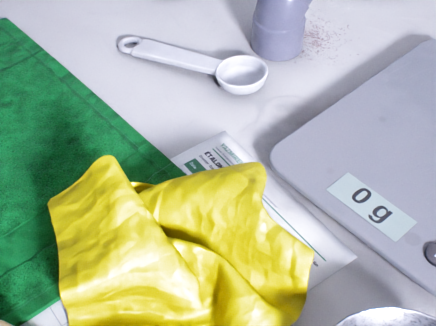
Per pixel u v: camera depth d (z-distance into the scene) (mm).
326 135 512
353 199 469
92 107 551
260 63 572
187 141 532
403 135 512
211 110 556
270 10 568
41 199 486
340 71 590
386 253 439
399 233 449
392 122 521
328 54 606
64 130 533
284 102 563
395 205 466
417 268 431
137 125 543
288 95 569
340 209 463
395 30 631
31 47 604
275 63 597
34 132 532
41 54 597
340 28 632
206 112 554
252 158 519
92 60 599
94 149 519
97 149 519
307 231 473
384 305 433
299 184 478
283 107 559
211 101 563
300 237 469
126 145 523
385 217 458
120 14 646
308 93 571
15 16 643
